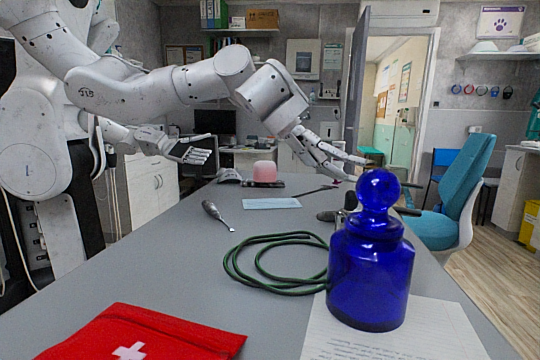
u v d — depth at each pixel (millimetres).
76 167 746
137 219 2455
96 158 844
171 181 3021
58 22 521
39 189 679
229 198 917
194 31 3440
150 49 3294
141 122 586
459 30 3109
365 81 7123
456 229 1458
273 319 379
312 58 3301
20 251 1255
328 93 3358
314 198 945
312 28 3278
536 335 1530
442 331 366
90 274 471
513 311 1719
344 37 3261
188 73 553
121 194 2321
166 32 3482
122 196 2324
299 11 3251
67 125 750
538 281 2052
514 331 1555
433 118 3354
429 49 3191
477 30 3081
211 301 412
